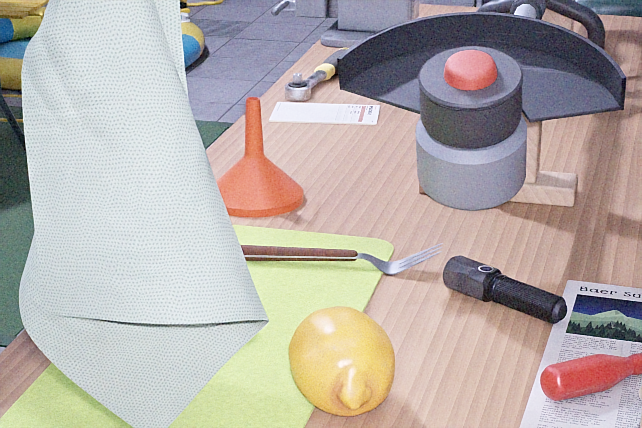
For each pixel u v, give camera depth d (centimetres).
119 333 82.2
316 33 571.2
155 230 76.2
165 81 75.3
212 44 554.0
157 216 76.1
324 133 157.6
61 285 78.8
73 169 76.3
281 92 173.3
